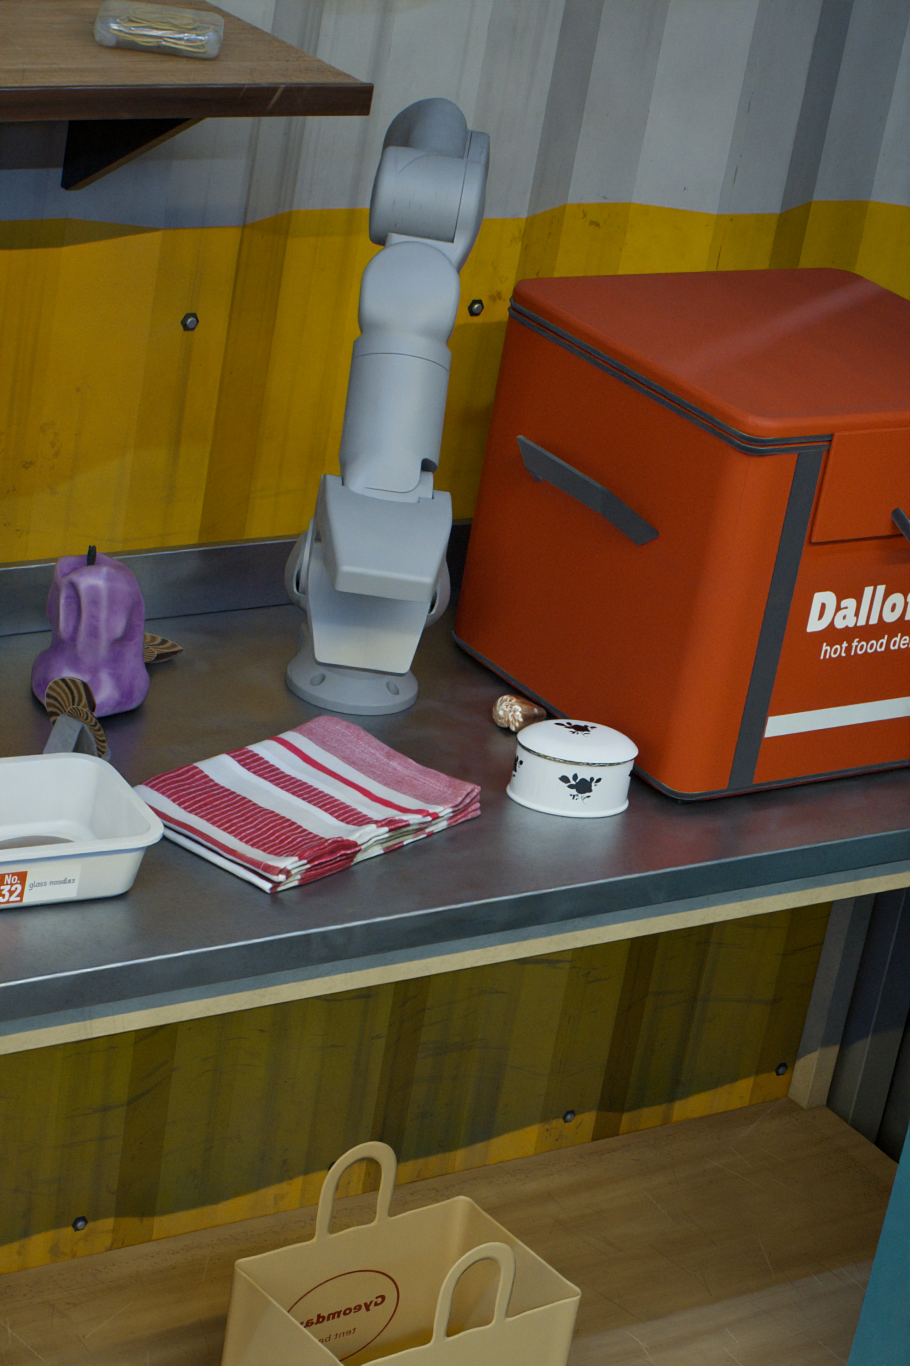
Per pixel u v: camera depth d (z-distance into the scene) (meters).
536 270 2.782
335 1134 3.119
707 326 2.570
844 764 2.622
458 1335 2.633
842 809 2.591
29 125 2.434
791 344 2.570
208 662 2.612
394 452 2.087
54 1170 2.923
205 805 2.360
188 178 2.504
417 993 3.130
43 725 2.455
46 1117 2.892
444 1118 3.252
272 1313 2.629
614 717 2.567
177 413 2.608
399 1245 2.789
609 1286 3.087
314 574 2.119
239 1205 3.124
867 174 2.980
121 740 2.457
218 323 2.589
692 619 2.474
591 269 2.841
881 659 2.589
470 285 2.724
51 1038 2.193
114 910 2.223
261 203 2.571
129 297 2.536
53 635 2.474
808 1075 3.437
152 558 2.637
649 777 2.543
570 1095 3.293
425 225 2.120
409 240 2.120
